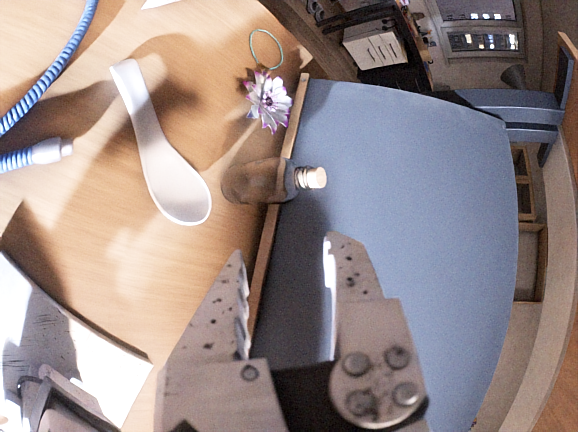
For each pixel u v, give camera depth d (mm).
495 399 1408
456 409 184
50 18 69
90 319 135
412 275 241
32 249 100
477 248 232
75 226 131
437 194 256
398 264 247
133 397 142
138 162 171
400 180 268
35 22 57
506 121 268
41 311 95
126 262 165
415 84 2070
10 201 84
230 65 233
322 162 288
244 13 237
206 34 203
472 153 259
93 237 143
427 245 246
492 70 2039
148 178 171
